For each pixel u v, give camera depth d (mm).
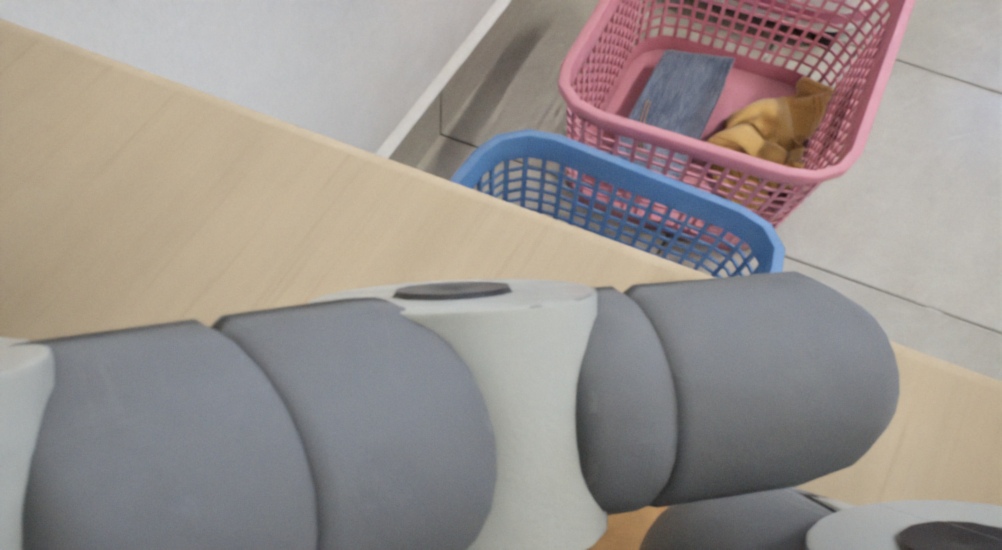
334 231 149
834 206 1198
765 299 78
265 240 148
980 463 136
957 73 1327
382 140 1064
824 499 102
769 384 74
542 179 994
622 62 1244
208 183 153
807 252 1160
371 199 153
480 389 66
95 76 162
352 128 968
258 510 51
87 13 534
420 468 59
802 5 1182
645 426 70
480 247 150
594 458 70
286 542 52
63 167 152
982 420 140
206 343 56
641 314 75
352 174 155
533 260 149
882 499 133
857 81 1104
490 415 67
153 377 52
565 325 69
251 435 52
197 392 52
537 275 148
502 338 66
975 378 144
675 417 72
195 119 159
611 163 931
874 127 1268
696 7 1239
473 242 150
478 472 62
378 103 999
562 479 70
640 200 1101
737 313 76
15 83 160
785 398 74
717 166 1201
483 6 1159
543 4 1346
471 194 155
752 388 73
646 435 71
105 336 55
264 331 59
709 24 1255
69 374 50
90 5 533
